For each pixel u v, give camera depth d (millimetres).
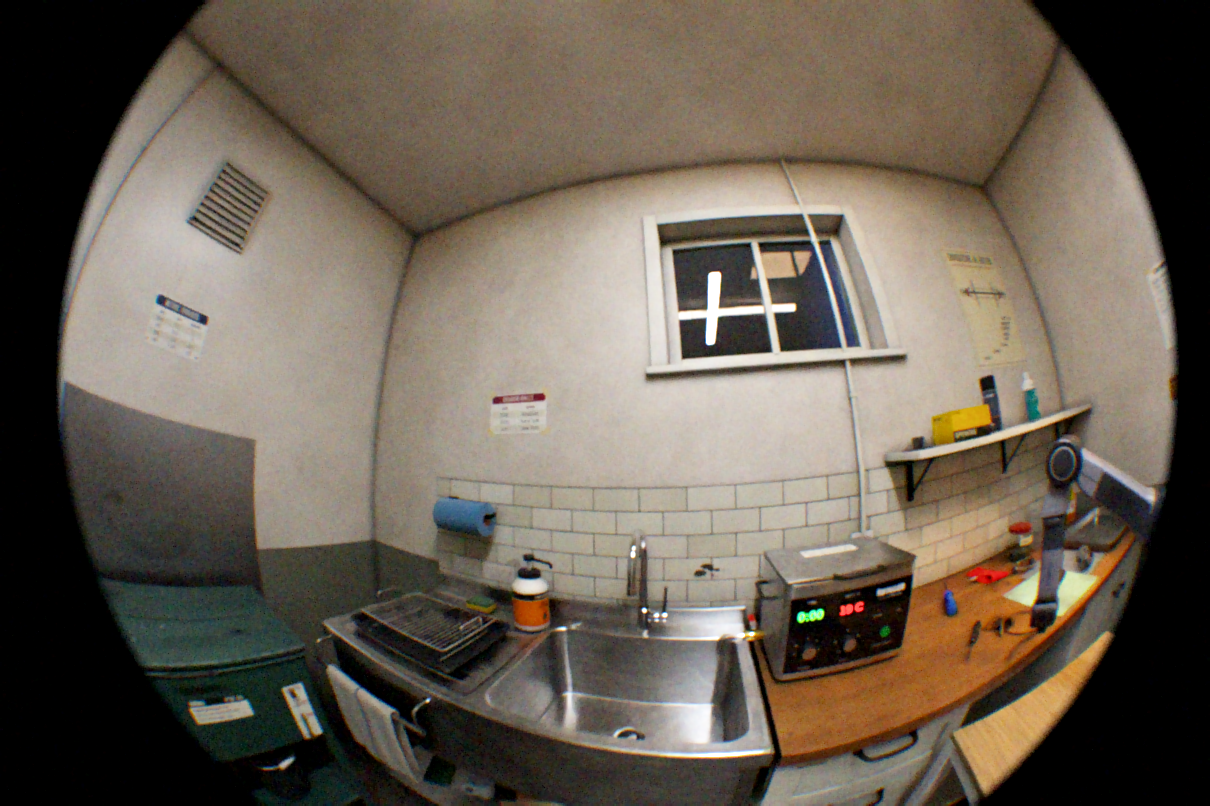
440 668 494
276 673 268
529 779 322
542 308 1263
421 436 1261
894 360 893
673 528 942
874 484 814
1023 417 654
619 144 1178
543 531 1032
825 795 177
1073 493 373
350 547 1058
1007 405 698
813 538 827
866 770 180
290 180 780
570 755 332
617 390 1106
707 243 1289
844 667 427
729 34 654
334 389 1125
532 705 593
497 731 369
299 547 804
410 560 1130
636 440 1049
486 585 1009
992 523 612
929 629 428
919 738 168
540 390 1174
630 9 596
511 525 1063
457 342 1331
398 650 539
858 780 171
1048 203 438
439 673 500
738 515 906
